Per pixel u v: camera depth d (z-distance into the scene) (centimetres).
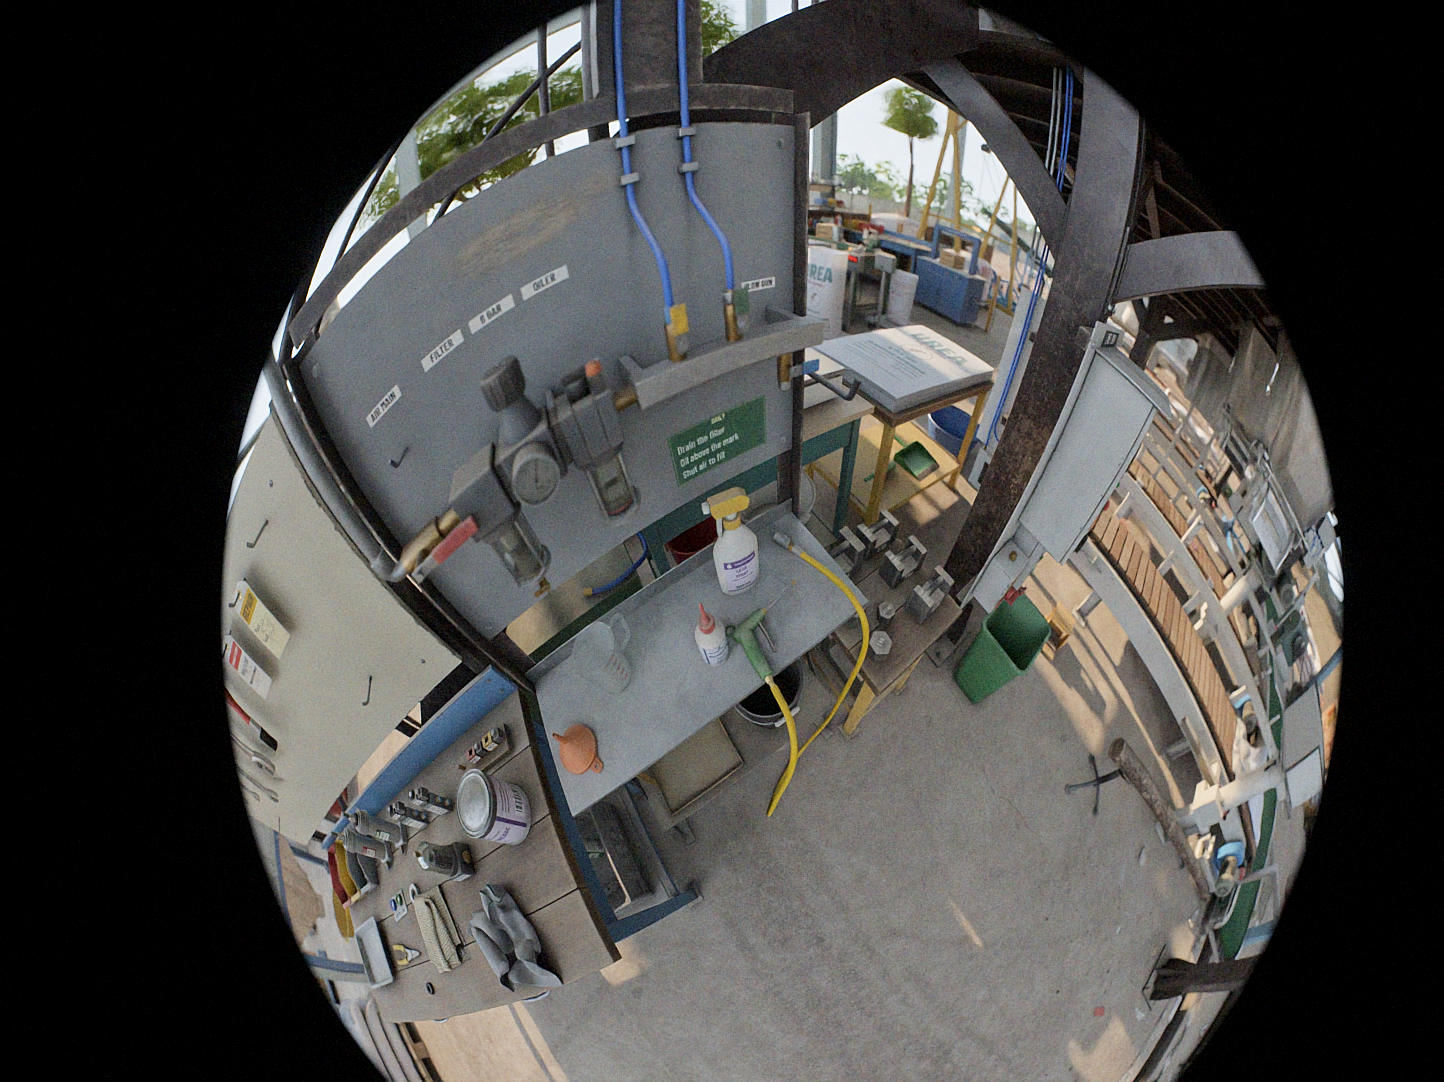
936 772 137.5
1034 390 70.6
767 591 77.0
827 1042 84.8
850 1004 93.3
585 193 20.2
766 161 27.6
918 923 108.1
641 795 133.4
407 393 20.3
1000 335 420.0
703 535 160.2
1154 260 20.8
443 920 35.5
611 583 106.9
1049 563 191.1
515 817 47.6
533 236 20.3
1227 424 77.7
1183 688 105.4
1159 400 37.3
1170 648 114.0
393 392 18.4
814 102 24.5
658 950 103.3
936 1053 76.1
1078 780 127.9
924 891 114.3
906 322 339.2
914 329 166.6
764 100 19.0
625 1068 71.8
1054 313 52.7
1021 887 108.9
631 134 16.9
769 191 31.7
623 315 35.5
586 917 44.8
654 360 43.1
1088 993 70.6
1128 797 117.7
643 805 131.9
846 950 105.0
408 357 17.8
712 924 110.3
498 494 28.8
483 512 28.5
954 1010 86.1
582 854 61.7
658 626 73.2
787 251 40.9
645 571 186.8
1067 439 60.5
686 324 31.1
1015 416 80.3
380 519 24.8
